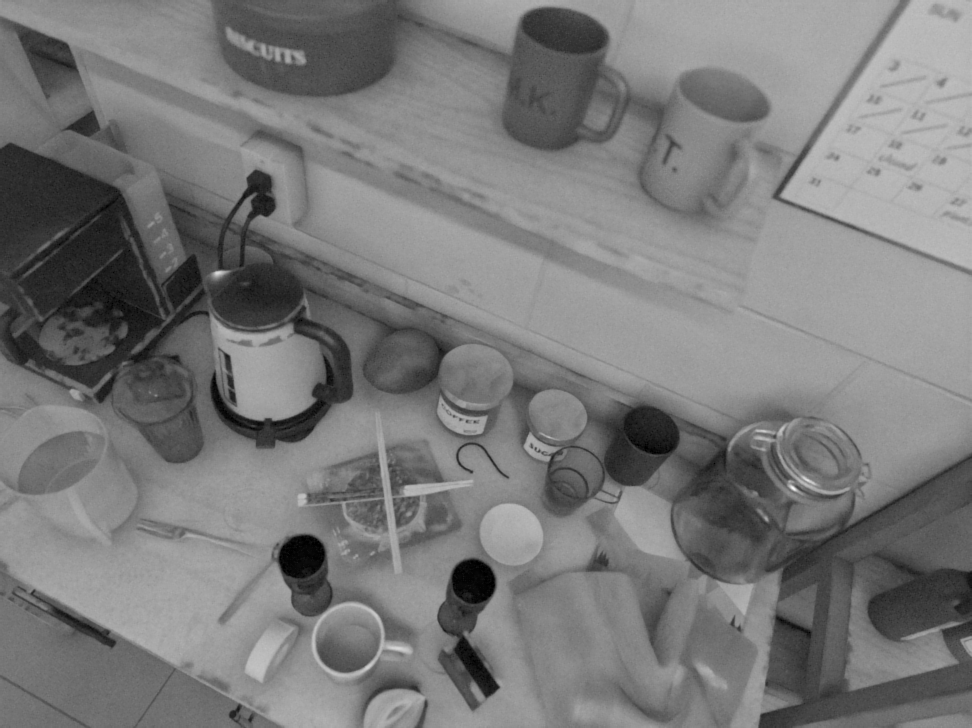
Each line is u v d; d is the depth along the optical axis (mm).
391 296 1052
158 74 597
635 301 857
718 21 574
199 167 1030
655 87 640
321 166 915
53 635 1564
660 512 971
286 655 788
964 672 665
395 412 1010
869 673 918
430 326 1053
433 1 669
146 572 827
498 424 1023
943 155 574
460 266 948
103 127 1057
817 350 793
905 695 732
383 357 975
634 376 968
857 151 602
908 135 574
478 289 969
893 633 933
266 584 838
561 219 539
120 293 995
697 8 573
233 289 823
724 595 911
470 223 877
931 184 596
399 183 877
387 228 953
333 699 774
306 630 813
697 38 591
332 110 581
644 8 591
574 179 571
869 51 540
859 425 855
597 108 641
